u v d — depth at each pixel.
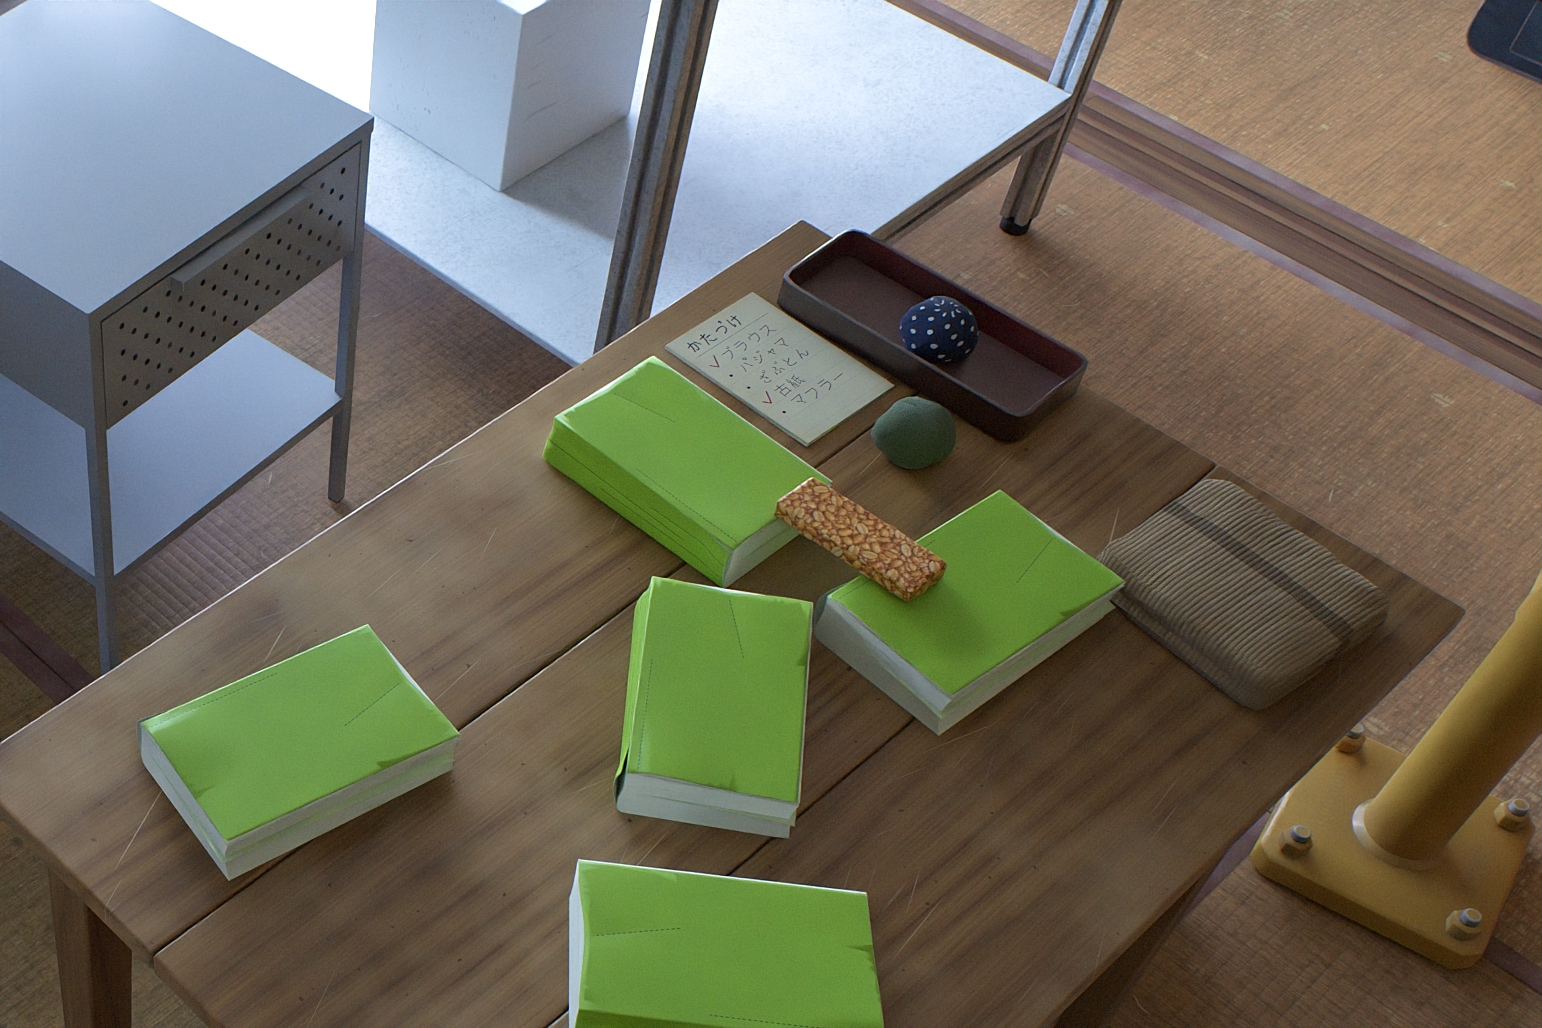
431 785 1.354
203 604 2.399
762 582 1.464
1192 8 3.149
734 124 2.590
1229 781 1.348
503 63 2.381
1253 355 2.651
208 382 2.377
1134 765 1.357
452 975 1.262
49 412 2.349
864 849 1.317
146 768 1.365
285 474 2.533
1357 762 2.191
